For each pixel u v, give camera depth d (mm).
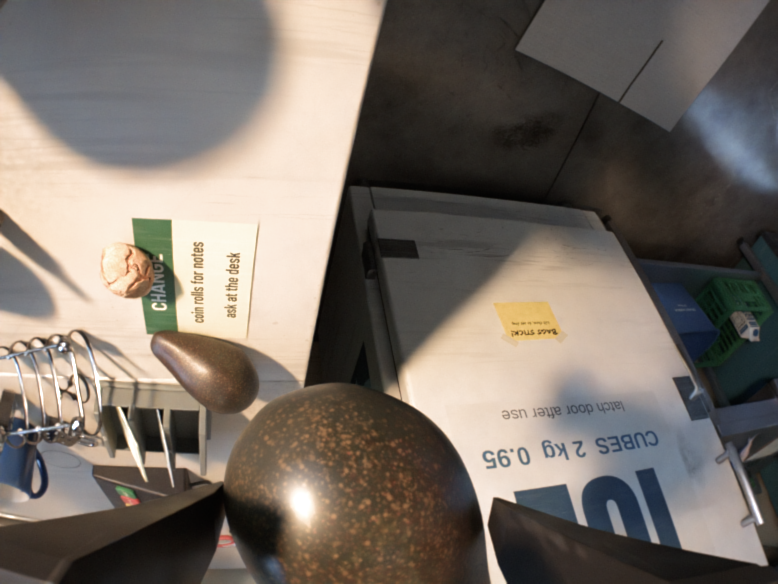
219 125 327
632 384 1097
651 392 1094
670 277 1770
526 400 1005
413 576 114
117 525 83
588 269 1321
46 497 786
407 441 125
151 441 622
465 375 1012
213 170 354
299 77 311
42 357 481
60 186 333
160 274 422
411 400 951
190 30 270
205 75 296
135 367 520
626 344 1175
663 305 1690
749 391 2021
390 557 111
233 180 364
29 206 339
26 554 60
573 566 97
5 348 452
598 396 1052
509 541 126
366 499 113
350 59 307
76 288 416
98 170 332
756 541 887
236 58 292
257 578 119
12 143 295
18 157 305
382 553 111
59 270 396
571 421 995
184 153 338
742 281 1858
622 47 1251
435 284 1152
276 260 435
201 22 268
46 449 641
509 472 894
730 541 879
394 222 1255
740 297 1784
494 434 939
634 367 1132
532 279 1240
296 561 110
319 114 335
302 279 459
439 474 125
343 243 1454
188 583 106
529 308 1172
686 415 1075
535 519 117
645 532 863
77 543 70
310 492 112
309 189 383
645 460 970
